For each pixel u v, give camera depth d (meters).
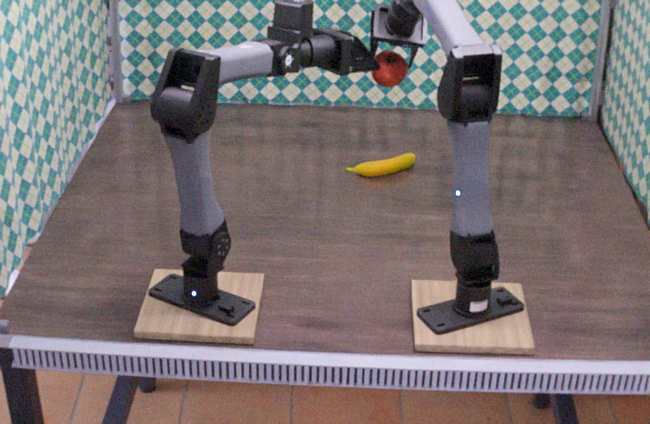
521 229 2.097
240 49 1.700
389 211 2.157
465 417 2.983
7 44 1.822
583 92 2.615
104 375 3.135
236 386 3.104
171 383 3.110
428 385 1.700
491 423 2.958
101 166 2.329
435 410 3.013
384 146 2.444
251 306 1.787
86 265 1.947
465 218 1.712
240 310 1.775
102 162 2.348
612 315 1.817
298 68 1.823
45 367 1.729
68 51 2.226
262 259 1.978
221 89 2.659
